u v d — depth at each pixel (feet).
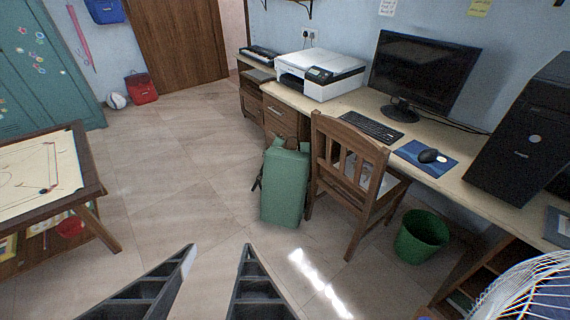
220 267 4.495
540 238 2.253
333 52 5.198
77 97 7.458
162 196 5.897
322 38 5.760
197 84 11.216
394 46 3.697
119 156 7.158
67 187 3.675
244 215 5.427
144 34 8.971
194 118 8.906
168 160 6.990
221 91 10.800
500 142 2.364
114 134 8.101
